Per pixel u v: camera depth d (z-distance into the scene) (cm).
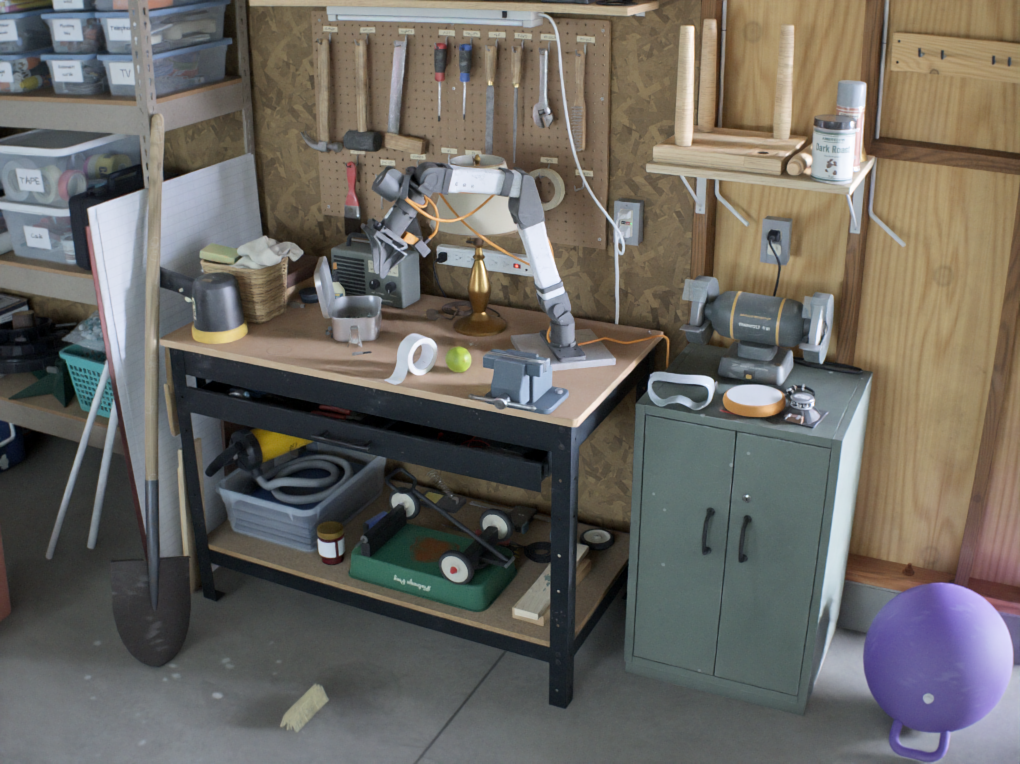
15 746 273.3
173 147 366.4
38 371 389.9
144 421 317.0
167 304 320.3
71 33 311.9
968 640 259.8
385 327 311.5
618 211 302.7
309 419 290.7
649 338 301.7
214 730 282.6
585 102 300.4
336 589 312.3
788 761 270.8
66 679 299.8
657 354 317.5
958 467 299.3
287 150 347.1
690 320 284.9
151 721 285.0
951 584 277.4
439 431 295.0
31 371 380.6
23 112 324.3
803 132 286.6
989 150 266.1
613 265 313.8
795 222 296.0
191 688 298.2
